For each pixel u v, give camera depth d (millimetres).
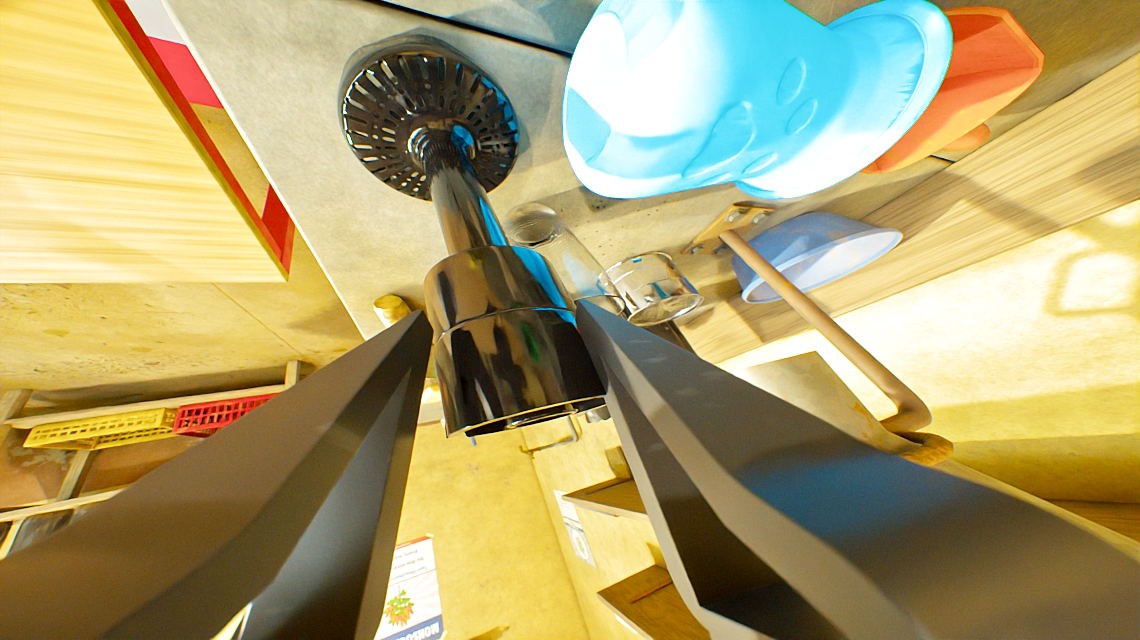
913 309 423
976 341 379
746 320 610
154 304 1166
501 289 84
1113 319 303
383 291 329
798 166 178
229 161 766
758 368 197
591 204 279
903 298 430
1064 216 302
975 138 265
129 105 197
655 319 427
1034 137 309
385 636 1610
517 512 2115
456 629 1692
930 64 137
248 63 140
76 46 170
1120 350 302
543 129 202
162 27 409
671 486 57
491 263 90
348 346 1887
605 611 1544
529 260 96
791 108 135
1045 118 302
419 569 1807
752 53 112
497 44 155
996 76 209
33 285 965
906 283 405
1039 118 305
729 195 315
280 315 1422
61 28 163
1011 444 368
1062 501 338
